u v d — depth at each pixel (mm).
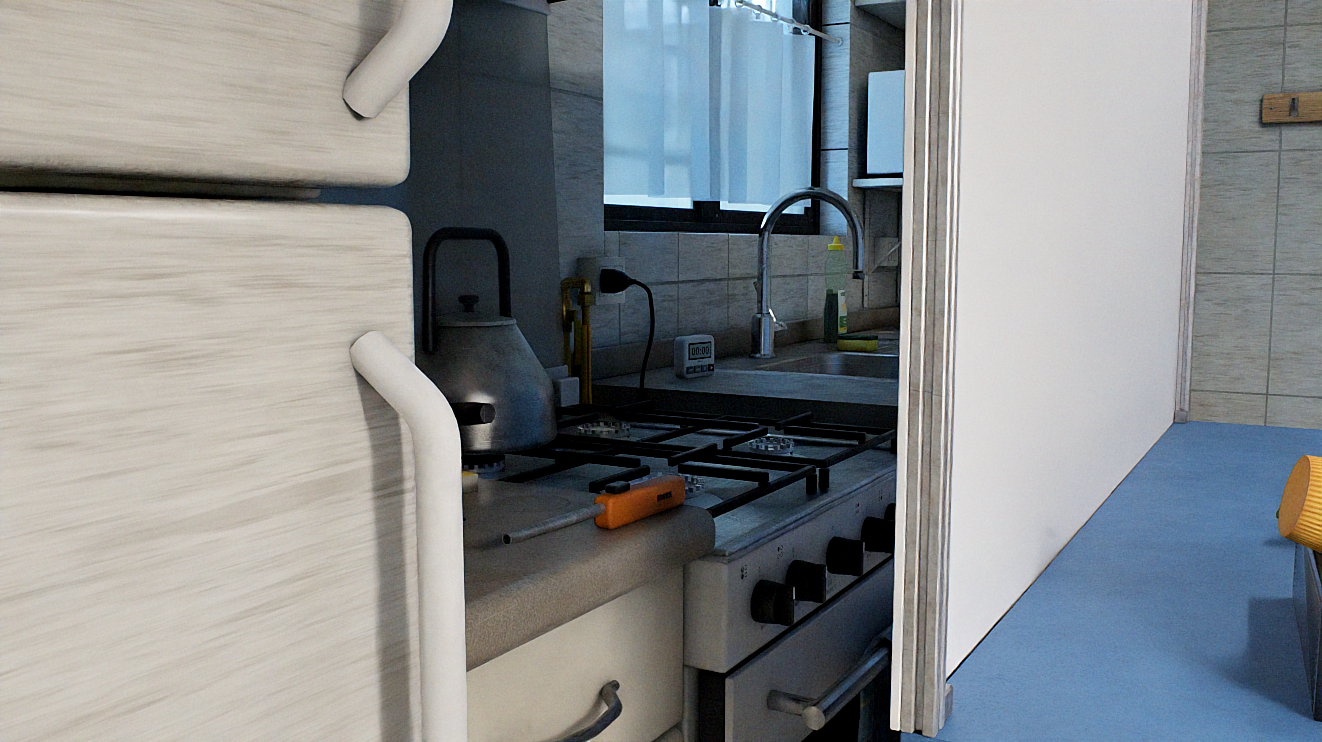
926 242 610
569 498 990
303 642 503
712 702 996
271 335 479
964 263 702
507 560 795
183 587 447
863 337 2317
